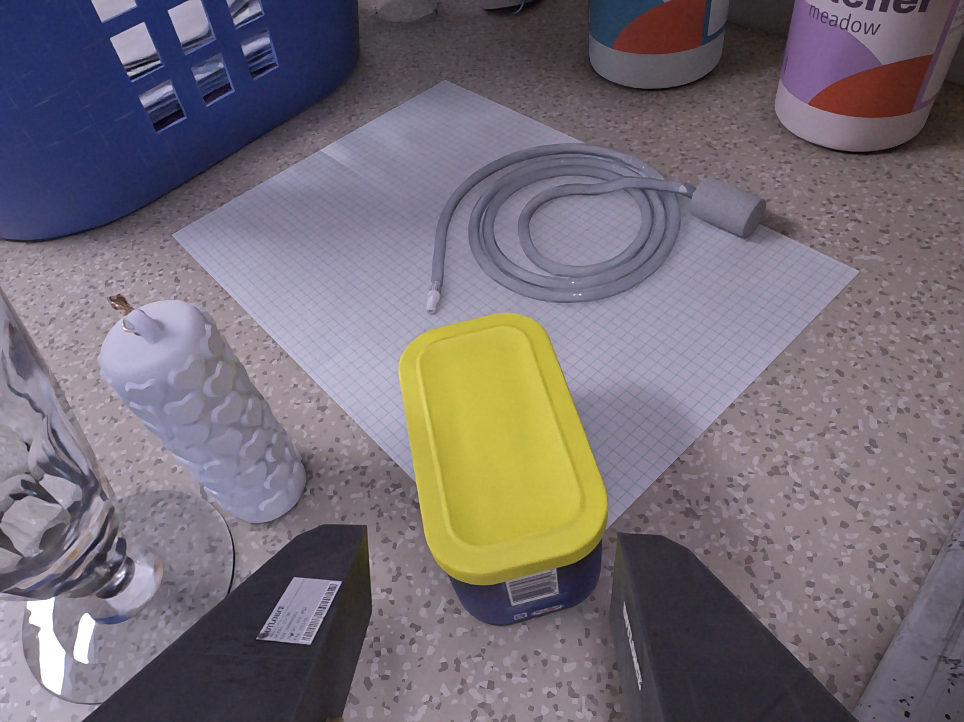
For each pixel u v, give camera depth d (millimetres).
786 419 252
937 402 249
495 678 206
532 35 479
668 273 309
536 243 333
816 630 203
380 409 279
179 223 383
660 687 108
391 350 299
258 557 242
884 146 342
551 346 225
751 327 283
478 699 203
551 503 187
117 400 300
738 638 119
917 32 294
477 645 213
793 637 203
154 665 111
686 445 250
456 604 223
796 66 339
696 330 285
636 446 253
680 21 375
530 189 362
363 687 209
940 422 243
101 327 334
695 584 134
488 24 500
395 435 269
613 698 199
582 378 276
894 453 238
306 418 281
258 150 424
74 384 310
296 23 401
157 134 375
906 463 235
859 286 290
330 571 136
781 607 209
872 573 212
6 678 224
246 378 215
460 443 204
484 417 209
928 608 192
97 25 317
